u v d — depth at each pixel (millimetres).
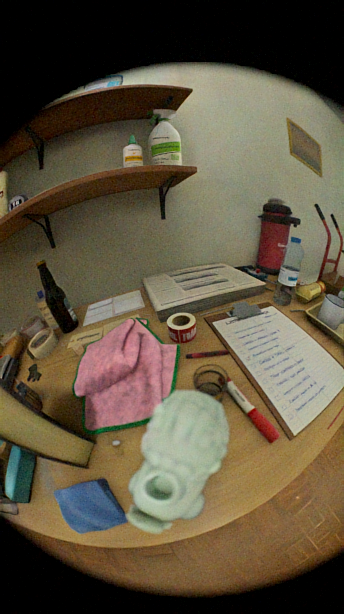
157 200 434
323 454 535
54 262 389
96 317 429
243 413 208
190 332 321
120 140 218
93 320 416
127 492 116
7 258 256
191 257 638
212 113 202
